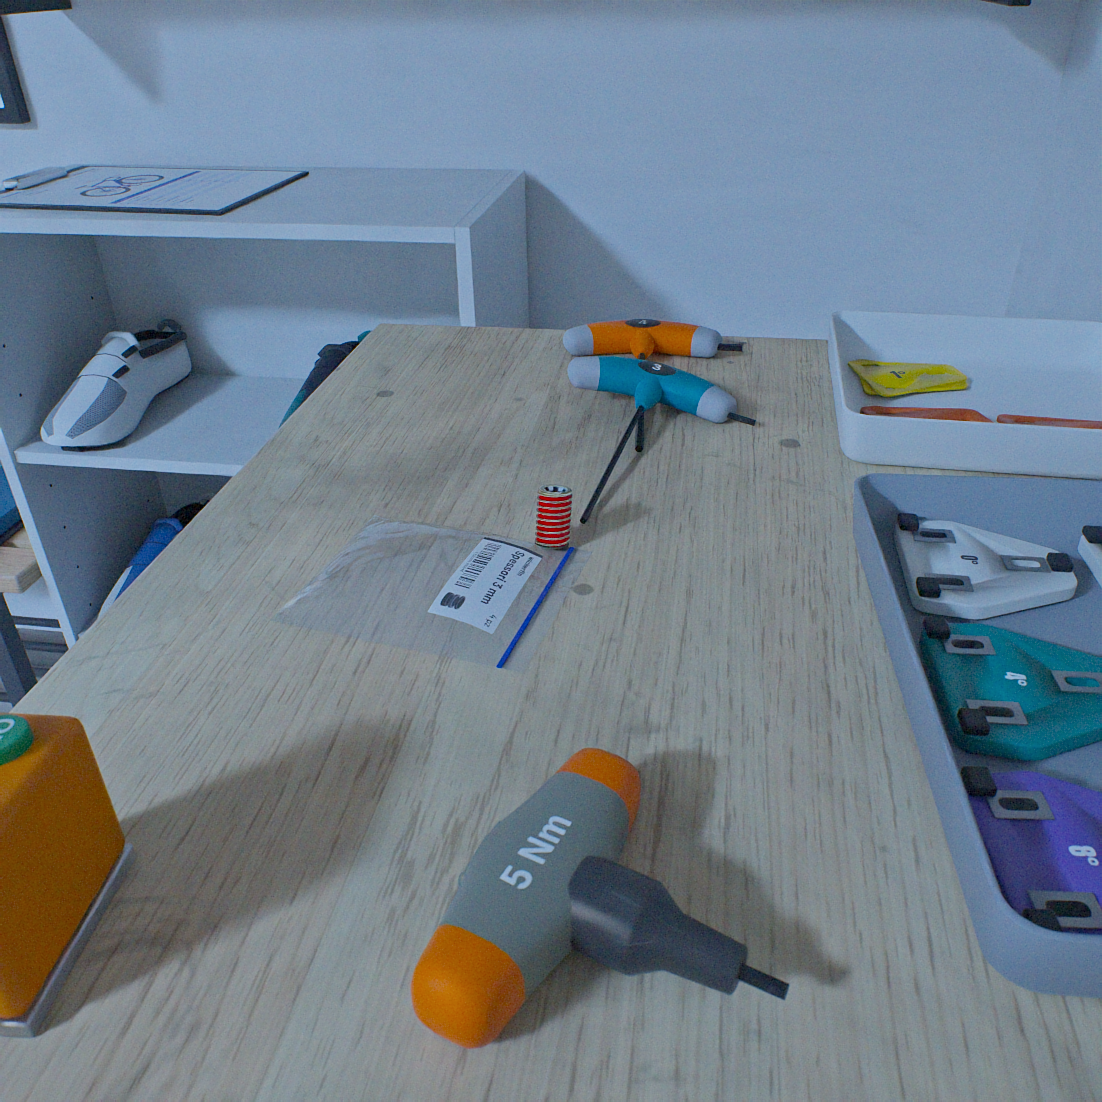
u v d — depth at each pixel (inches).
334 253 50.30
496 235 42.09
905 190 45.40
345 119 47.77
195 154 49.89
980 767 11.55
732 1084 8.96
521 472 19.62
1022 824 10.99
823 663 14.21
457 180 45.21
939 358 24.24
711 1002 9.66
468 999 8.79
